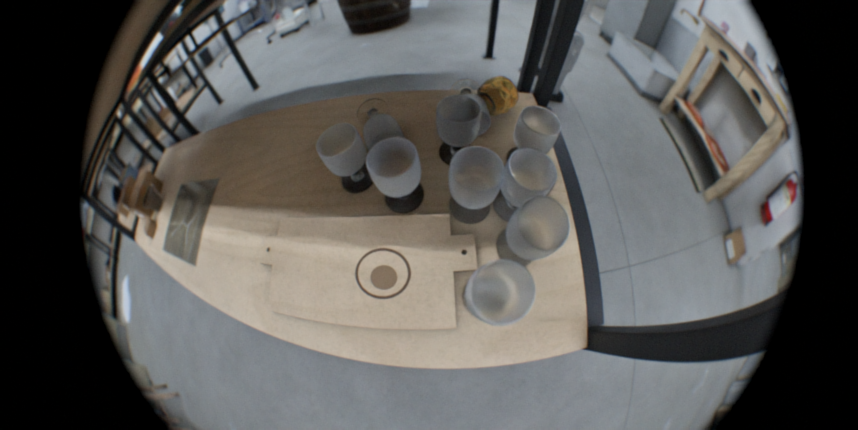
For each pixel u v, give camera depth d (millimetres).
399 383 463
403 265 337
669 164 808
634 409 296
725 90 484
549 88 501
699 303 436
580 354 471
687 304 457
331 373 463
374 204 402
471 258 341
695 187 728
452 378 472
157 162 579
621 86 1135
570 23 331
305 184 427
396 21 1448
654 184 749
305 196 413
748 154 299
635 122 951
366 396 435
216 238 359
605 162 807
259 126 538
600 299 316
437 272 332
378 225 370
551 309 304
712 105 670
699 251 558
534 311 305
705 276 488
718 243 547
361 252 347
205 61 2128
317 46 1446
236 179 442
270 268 337
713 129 714
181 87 1634
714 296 416
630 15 1063
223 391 310
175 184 451
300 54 1410
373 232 364
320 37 1560
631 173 779
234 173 453
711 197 634
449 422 397
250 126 544
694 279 501
